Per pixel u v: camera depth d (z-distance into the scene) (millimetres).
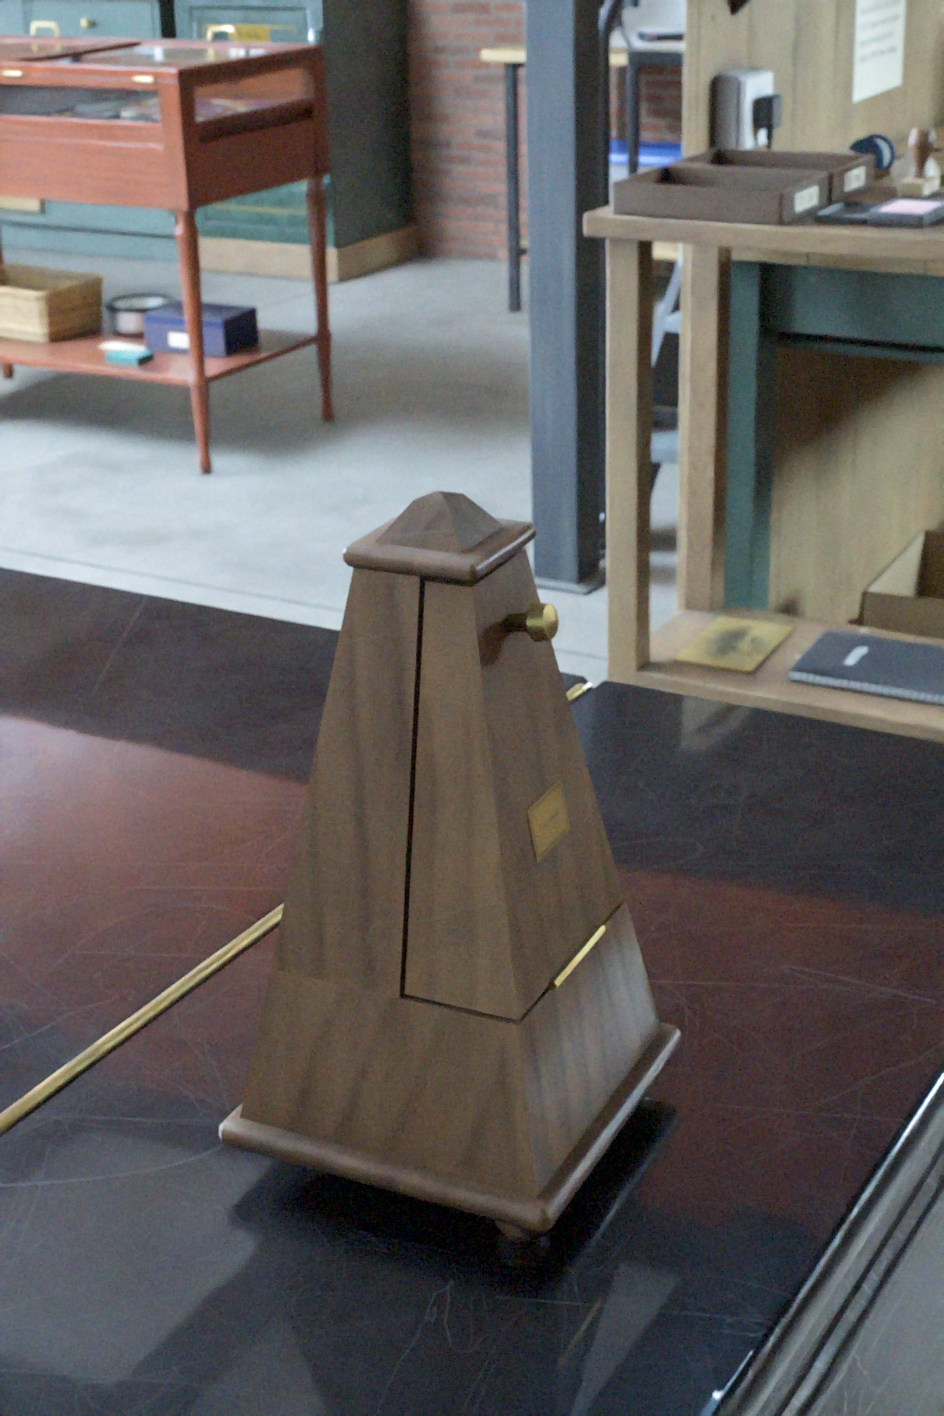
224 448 4950
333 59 6521
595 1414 588
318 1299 637
